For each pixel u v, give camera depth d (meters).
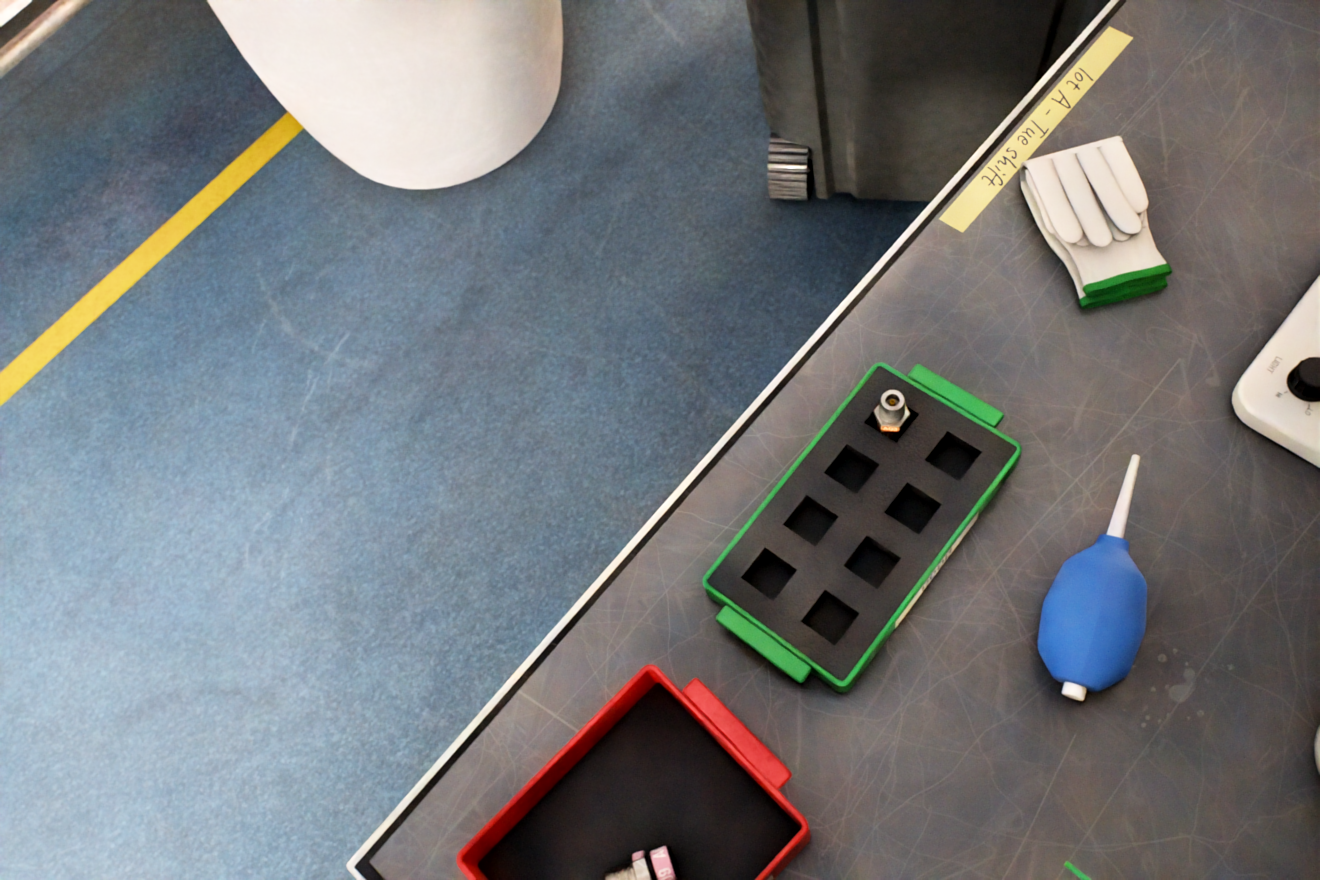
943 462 0.753
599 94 2.033
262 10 1.605
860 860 0.671
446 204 1.985
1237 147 0.826
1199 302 0.782
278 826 1.592
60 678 1.729
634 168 1.957
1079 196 0.797
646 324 1.830
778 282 1.825
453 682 1.637
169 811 1.623
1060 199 0.800
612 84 2.038
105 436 1.892
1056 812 0.667
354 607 1.706
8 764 1.686
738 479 0.778
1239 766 0.663
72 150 2.160
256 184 2.063
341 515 1.771
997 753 0.684
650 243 1.891
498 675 1.631
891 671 0.712
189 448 1.860
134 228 2.062
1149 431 0.750
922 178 1.742
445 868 0.704
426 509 1.754
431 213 1.981
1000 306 0.802
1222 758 0.666
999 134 0.867
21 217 2.111
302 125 1.916
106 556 1.802
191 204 2.065
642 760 0.704
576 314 1.856
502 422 1.796
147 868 1.595
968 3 1.446
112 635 1.745
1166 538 0.721
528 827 0.698
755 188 1.904
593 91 2.038
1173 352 0.770
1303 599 0.695
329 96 1.744
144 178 2.107
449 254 1.941
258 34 1.665
